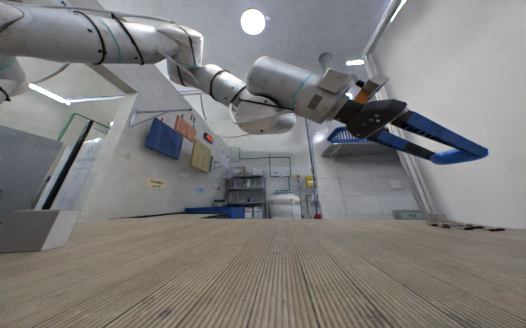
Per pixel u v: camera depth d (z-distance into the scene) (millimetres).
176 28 436
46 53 298
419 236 282
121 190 1285
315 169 1659
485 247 212
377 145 1367
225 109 4300
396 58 698
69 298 102
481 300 98
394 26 698
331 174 1597
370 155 1640
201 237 280
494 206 399
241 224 448
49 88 2411
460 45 464
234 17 2168
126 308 92
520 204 357
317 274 134
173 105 1995
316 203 1726
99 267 151
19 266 154
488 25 393
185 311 89
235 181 3717
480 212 427
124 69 1358
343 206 1468
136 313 88
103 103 3164
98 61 365
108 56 363
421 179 575
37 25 274
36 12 275
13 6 260
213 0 1985
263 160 4225
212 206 3030
